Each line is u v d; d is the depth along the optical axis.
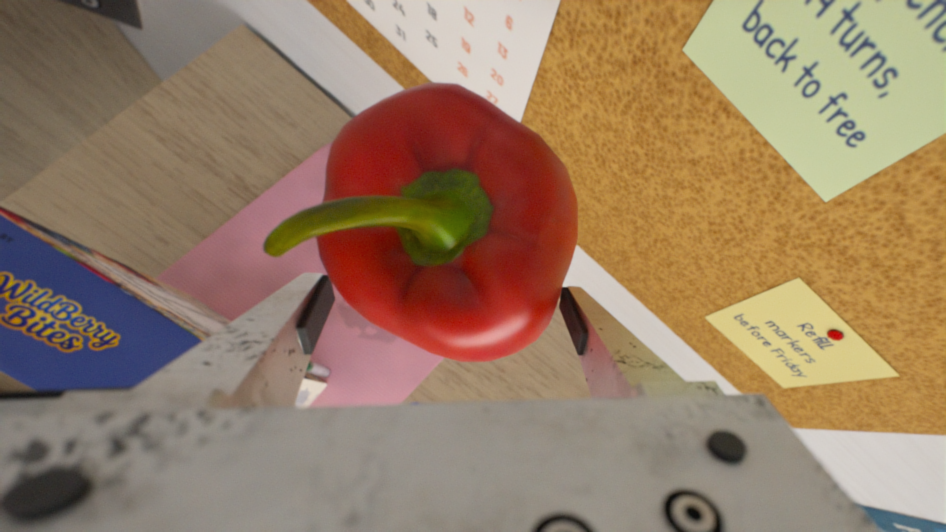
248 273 0.395
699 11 0.170
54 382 0.199
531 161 0.114
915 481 0.382
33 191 0.351
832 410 0.352
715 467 0.062
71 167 0.360
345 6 0.295
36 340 0.197
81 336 0.202
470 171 0.117
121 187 0.370
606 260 0.368
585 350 0.132
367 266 0.116
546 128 0.277
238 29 0.406
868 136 0.171
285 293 0.114
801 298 0.267
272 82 0.413
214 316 0.344
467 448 0.057
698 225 0.268
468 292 0.118
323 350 0.412
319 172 0.419
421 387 0.441
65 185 0.358
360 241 0.115
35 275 0.198
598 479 0.056
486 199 0.118
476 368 0.461
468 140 0.115
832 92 0.166
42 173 0.353
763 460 0.065
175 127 0.385
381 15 0.281
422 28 0.268
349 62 0.365
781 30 0.159
